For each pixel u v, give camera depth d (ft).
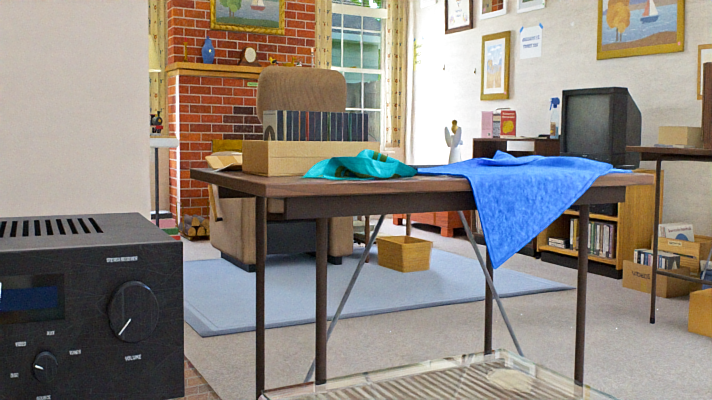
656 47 16.109
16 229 3.092
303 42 23.277
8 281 2.266
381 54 25.973
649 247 15.801
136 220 3.163
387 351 10.087
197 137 21.157
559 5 19.021
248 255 15.185
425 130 25.126
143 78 3.954
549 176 5.199
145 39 3.945
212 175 5.119
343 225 16.276
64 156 3.778
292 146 4.828
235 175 4.809
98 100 3.844
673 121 15.868
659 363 9.708
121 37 3.880
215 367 9.318
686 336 11.035
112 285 2.424
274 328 11.198
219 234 16.666
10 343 2.284
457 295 13.579
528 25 20.150
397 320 11.776
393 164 4.593
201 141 21.249
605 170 5.656
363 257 5.519
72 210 3.817
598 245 16.114
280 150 4.776
